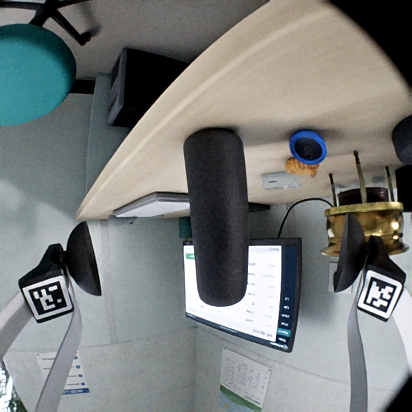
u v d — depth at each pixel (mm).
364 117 93
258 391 677
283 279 510
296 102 106
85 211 615
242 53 73
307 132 137
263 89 99
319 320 507
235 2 389
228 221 153
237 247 155
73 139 875
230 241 154
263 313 560
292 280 486
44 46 208
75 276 98
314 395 442
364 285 54
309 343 524
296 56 63
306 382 492
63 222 854
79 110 883
